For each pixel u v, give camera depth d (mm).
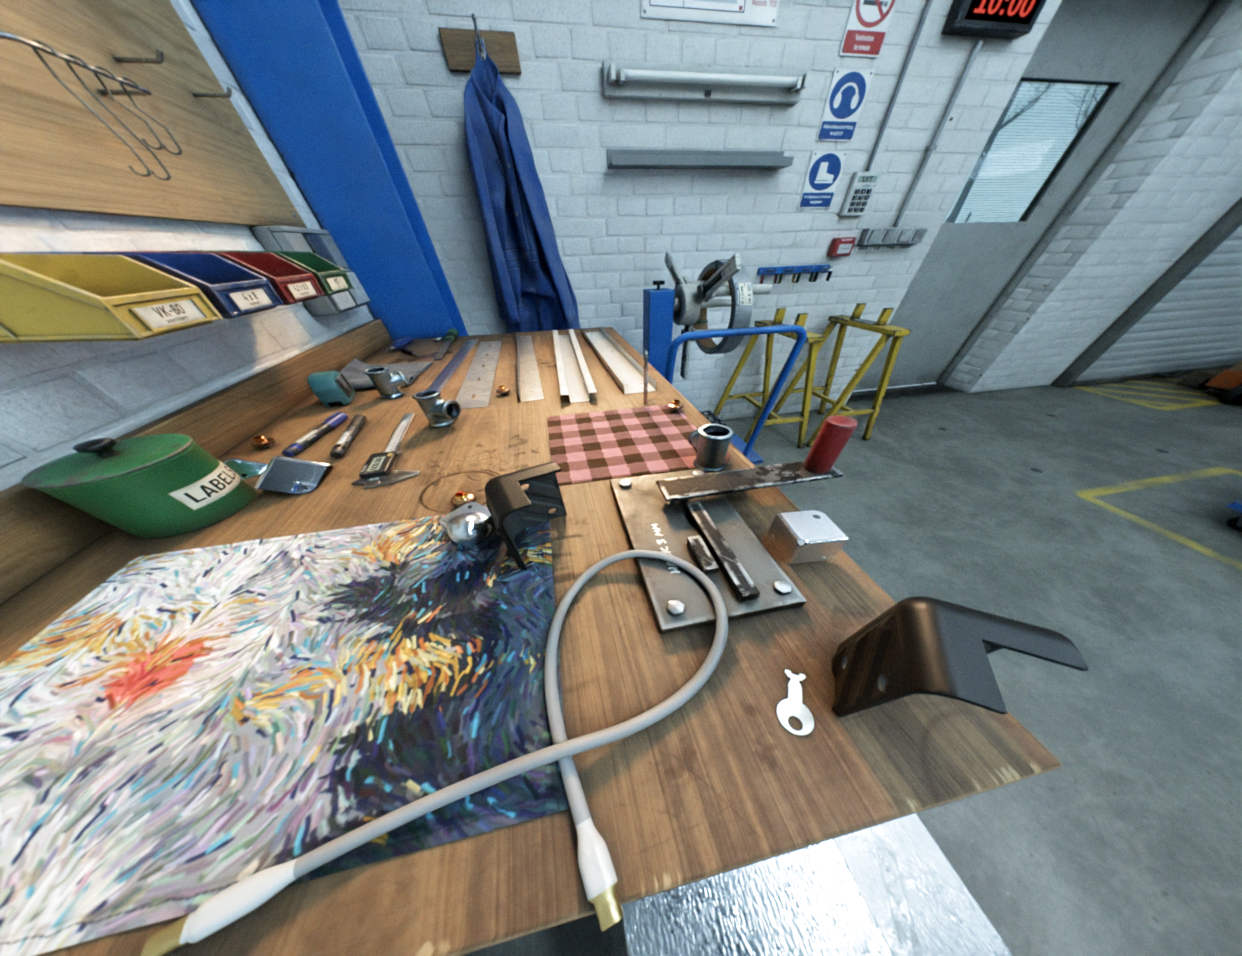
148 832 165
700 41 1049
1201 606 1054
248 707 210
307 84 707
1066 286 1979
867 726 195
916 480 1633
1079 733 794
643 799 172
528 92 1059
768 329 976
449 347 976
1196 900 593
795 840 159
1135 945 557
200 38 629
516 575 285
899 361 2465
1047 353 2360
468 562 303
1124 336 2296
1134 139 1629
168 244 494
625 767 182
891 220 1534
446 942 138
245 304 403
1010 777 175
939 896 491
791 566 292
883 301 1826
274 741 195
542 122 1111
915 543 1298
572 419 549
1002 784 174
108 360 403
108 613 268
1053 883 612
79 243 397
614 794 173
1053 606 1066
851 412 1778
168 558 316
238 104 684
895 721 197
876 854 526
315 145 768
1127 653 942
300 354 681
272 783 180
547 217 1201
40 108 376
